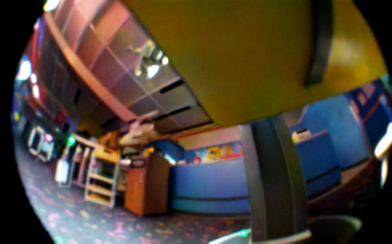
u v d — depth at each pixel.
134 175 1.547
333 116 1.578
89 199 0.842
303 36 0.104
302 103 0.242
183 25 0.116
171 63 0.164
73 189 0.861
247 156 0.422
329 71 0.141
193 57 0.158
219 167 1.783
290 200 0.250
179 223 1.084
